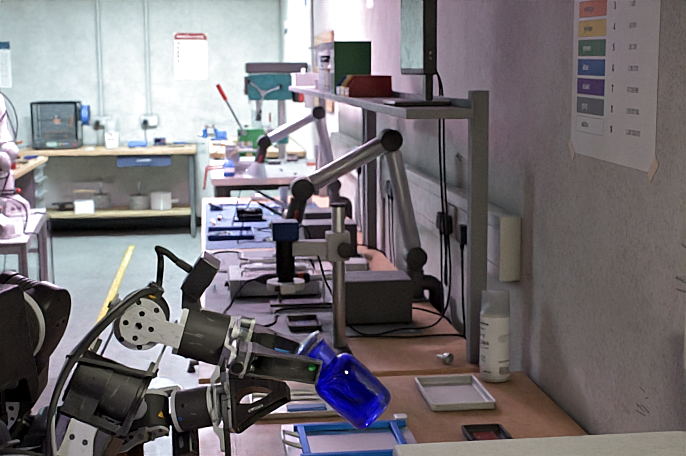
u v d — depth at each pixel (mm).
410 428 2158
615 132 1962
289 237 2664
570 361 2243
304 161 7174
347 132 5710
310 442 2021
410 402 2325
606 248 2023
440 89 2917
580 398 2188
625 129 1915
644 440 1373
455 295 3283
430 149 3597
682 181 1692
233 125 10551
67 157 10405
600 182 2045
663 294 1773
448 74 3302
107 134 10004
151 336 1160
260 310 3214
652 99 1796
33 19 10192
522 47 2526
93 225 10521
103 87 10355
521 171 2559
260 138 5334
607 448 1345
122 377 1153
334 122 6280
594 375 2104
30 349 1362
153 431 1497
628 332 1927
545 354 2410
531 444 1362
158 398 1509
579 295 2178
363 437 2046
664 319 1772
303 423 2193
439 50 3420
